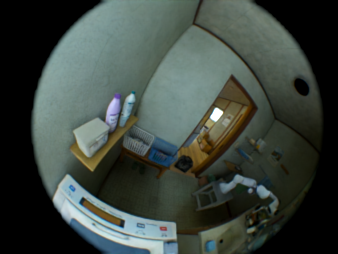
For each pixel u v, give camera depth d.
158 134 1.252
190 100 1.048
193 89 0.988
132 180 1.016
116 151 0.960
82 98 0.185
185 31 0.619
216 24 0.398
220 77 0.907
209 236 0.211
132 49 0.297
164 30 0.358
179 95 1.019
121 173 0.993
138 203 0.756
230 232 0.266
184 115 1.134
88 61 0.116
